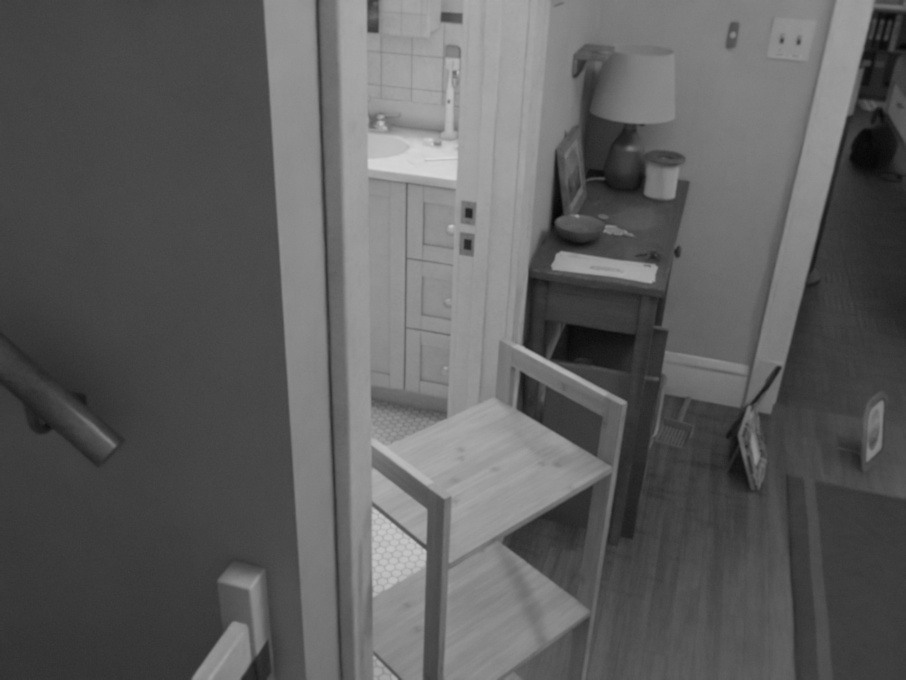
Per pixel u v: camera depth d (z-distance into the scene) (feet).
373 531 7.881
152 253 2.995
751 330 9.579
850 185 17.630
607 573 7.505
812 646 6.828
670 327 9.852
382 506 4.371
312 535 3.547
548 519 8.096
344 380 3.419
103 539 3.767
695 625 7.013
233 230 2.852
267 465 3.275
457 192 6.338
